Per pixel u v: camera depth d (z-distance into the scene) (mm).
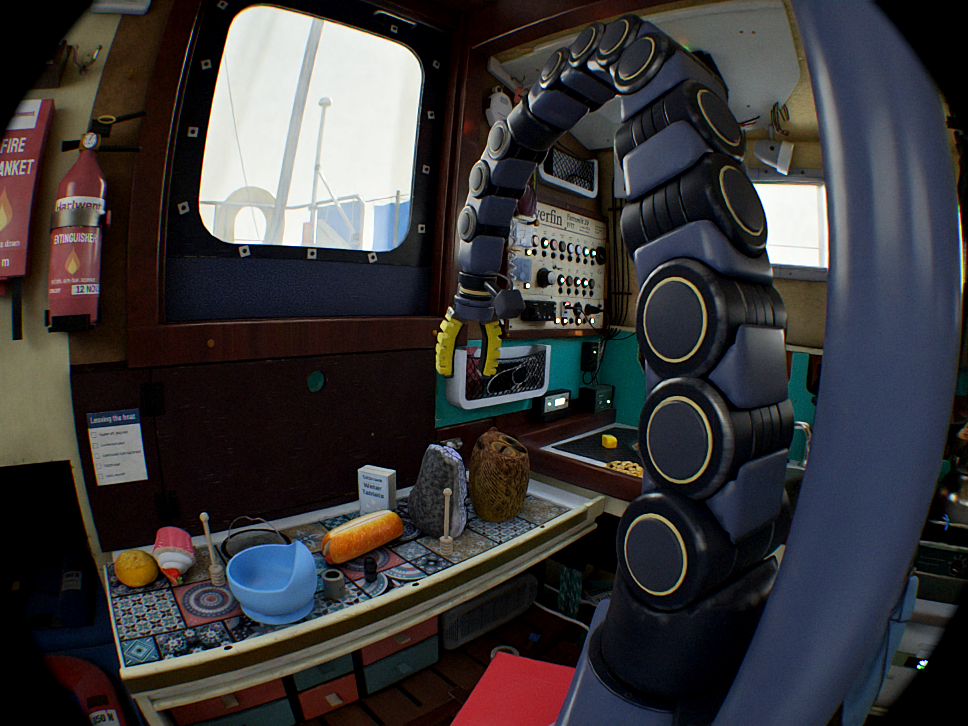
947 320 80
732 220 196
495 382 1088
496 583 709
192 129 591
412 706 665
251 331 681
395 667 710
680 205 211
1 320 386
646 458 228
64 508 958
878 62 77
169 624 418
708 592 192
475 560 661
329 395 805
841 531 102
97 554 515
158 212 543
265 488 729
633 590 219
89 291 443
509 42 869
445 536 700
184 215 617
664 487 216
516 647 857
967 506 502
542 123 421
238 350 668
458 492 750
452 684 737
